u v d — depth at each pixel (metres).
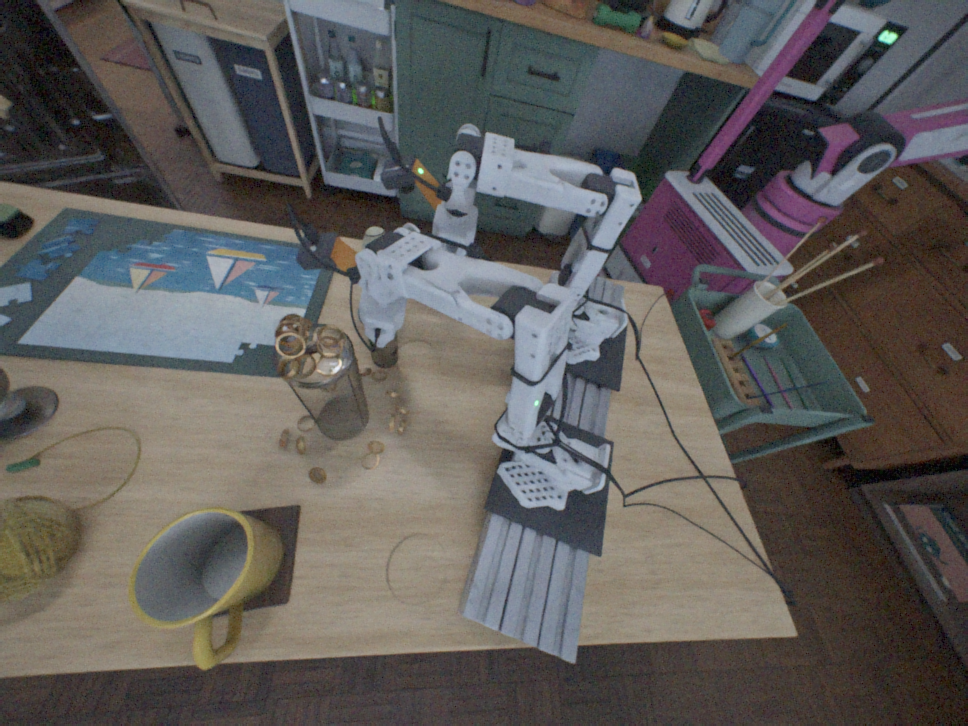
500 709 0.871
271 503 0.379
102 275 0.475
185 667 0.801
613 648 0.987
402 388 0.484
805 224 1.036
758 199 1.101
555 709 0.892
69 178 1.153
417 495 0.414
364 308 0.340
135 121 1.757
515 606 0.341
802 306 1.594
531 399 0.257
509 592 0.347
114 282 0.473
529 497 0.378
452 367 0.519
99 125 1.111
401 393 0.479
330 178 1.663
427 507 0.409
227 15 1.208
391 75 1.622
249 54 1.250
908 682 1.102
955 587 1.199
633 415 0.540
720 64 1.198
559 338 0.246
